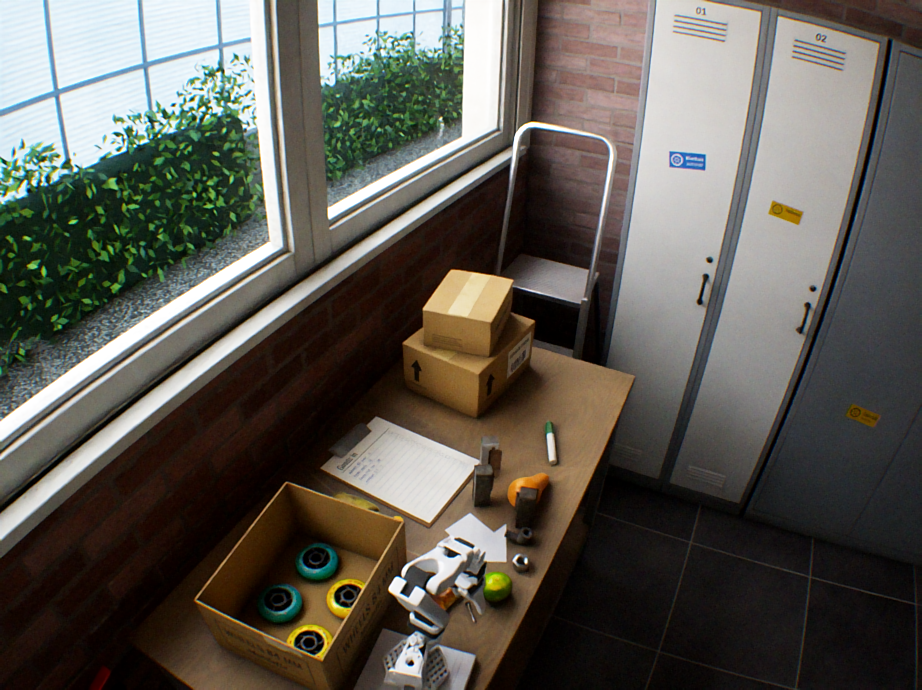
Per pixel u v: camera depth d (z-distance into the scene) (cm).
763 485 211.1
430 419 149.7
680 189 174.3
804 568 200.4
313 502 111.0
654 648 178.1
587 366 169.2
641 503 231.5
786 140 151.9
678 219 179.3
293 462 145.9
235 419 122.0
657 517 225.3
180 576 115.1
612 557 210.0
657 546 213.6
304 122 120.1
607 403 156.0
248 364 121.9
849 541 204.1
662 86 161.0
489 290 153.5
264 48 105.0
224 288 115.5
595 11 197.3
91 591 92.2
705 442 214.1
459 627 102.9
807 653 170.1
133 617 103.7
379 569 97.3
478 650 99.0
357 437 142.0
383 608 103.6
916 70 123.0
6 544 70.5
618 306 203.7
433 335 148.5
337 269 137.5
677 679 167.8
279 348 129.7
